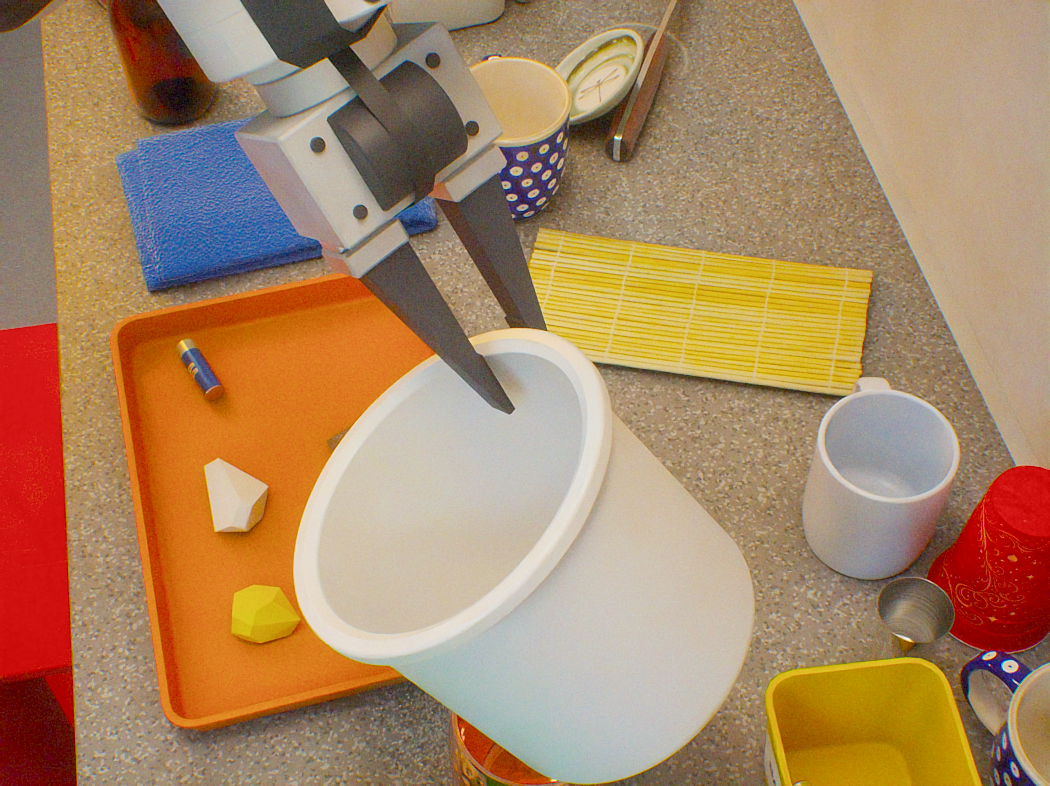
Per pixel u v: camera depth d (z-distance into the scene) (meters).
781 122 1.226
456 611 0.776
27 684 1.485
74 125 1.235
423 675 0.658
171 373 1.087
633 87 1.211
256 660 0.956
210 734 0.930
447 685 0.660
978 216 1.053
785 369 1.071
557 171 1.130
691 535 0.688
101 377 1.088
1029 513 0.882
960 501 1.018
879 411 0.967
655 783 0.908
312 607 0.673
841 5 1.237
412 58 0.632
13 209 2.437
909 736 0.897
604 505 0.635
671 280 1.122
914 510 0.915
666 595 0.666
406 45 0.632
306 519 0.714
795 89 1.248
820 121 1.226
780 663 0.952
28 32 2.678
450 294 1.128
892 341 1.096
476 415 0.744
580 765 0.703
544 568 0.608
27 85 2.601
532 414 0.742
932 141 1.107
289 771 0.916
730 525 1.010
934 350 1.091
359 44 0.619
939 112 1.087
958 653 0.954
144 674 0.954
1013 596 0.915
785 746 0.909
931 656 0.953
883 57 1.170
